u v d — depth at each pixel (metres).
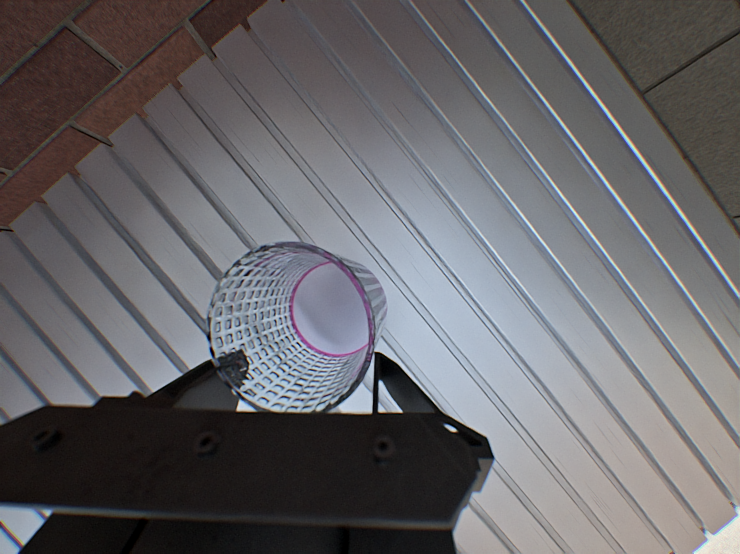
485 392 0.298
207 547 0.053
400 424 0.059
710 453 0.295
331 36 0.266
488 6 0.268
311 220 0.274
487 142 0.274
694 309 0.291
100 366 0.276
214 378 0.110
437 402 0.287
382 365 0.127
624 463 0.293
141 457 0.054
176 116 0.266
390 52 0.271
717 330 0.289
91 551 0.063
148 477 0.050
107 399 0.070
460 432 0.091
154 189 0.269
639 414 0.291
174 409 0.063
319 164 0.272
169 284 0.282
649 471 0.294
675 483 0.296
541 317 0.292
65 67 0.302
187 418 0.061
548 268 0.281
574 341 0.285
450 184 0.275
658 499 0.296
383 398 0.296
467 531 0.292
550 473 0.292
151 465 0.052
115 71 0.339
